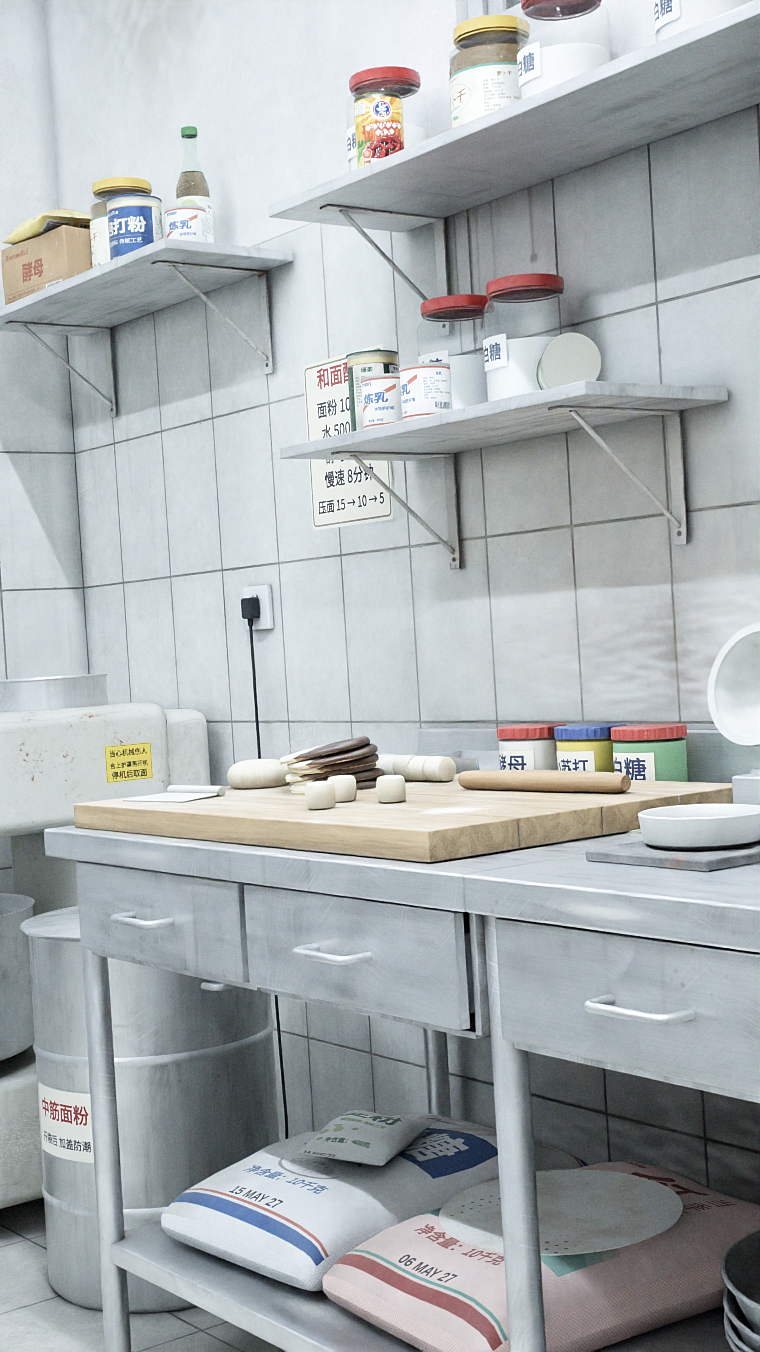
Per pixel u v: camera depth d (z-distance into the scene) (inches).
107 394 150.43
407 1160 97.46
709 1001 61.77
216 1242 95.10
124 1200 110.90
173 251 121.82
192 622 141.68
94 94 148.98
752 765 94.91
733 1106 98.77
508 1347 77.73
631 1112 105.22
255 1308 89.67
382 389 103.98
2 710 133.06
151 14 140.93
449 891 72.13
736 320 95.19
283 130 127.54
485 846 76.85
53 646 154.02
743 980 60.47
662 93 89.87
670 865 69.24
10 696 132.66
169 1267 96.37
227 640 137.68
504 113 92.70
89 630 155.57
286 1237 91.42
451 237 113.47
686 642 99.42
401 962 75.78
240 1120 113.27
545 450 107.66
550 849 77.72
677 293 98.43
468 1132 101.53
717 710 76.05
